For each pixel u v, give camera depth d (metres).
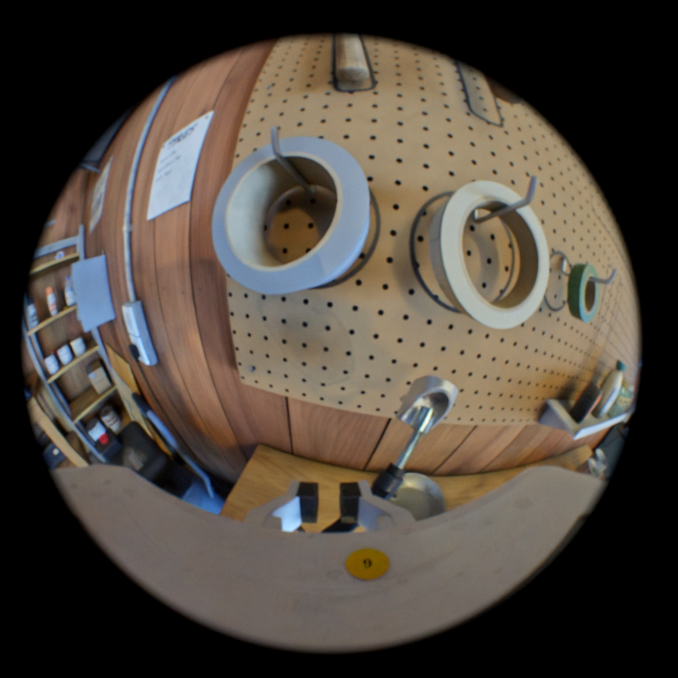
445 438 0.258
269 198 0.113
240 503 0.239
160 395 0.486
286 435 0.340
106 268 0.292
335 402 0.230
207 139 0.113
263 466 0.331
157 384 0.449
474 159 0.074
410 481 0.301
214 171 0.143
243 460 0.496
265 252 0.132
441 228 0.079
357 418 0.272
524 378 0.152
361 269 0.154
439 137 0.073
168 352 0.332
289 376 0.227
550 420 0.140
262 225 0.129
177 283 0.237
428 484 0.282
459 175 0.089
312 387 0.226
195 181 0.151
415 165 0.097
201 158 0.131
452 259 0.085
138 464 0.224
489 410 0.185
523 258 0.079
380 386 0.204
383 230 0.134
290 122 0.090
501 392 0.170
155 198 0.163
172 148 0.111
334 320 0.181
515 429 0.219
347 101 0.069
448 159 0.084
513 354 0.146
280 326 0.197
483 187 0.059
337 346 0.193
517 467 0.268
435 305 0.151
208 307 0.242
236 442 0.432
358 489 0.068
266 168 0.078
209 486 0.450
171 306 0.263
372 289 0.159
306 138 0.061
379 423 0.268
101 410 0.687
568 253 0.068
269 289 0.104
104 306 0.321
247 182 0.082
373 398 0.214
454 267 0.086
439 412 0.119
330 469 0.347
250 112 0.079
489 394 0.176
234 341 0.223
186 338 0.288
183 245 0.202
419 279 0.145
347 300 0.169
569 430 0.084
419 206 0.116
